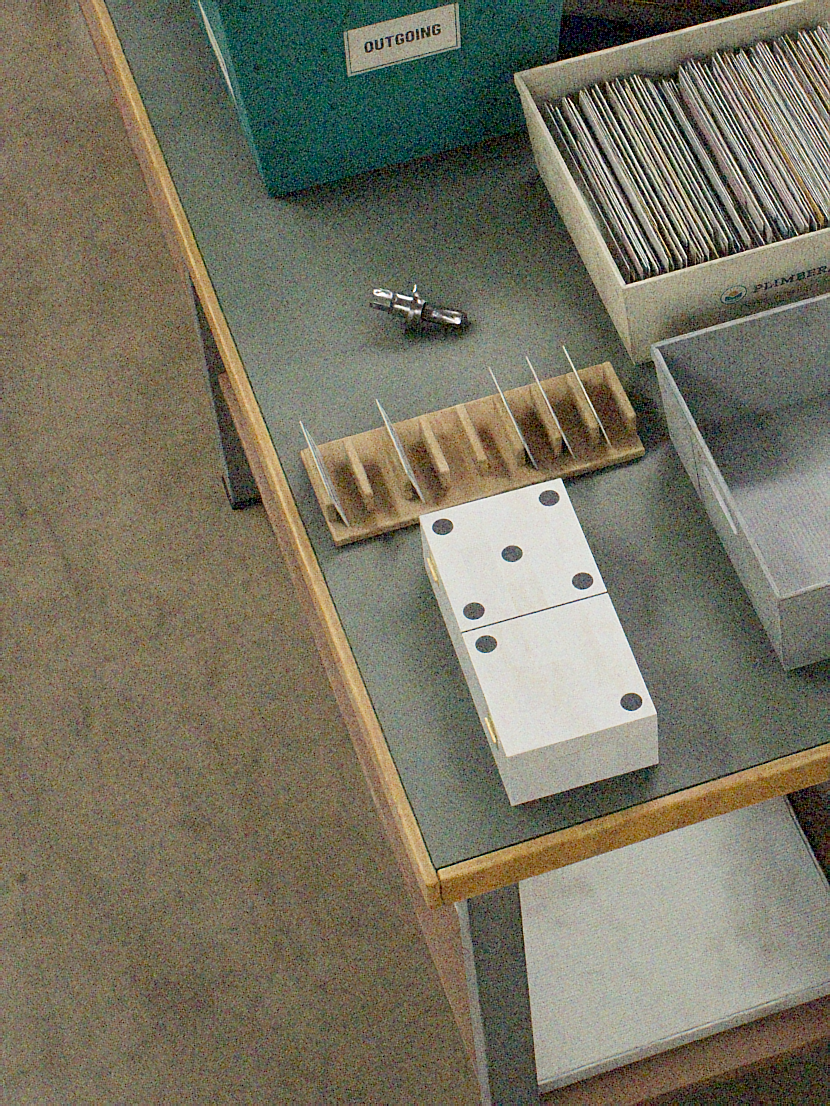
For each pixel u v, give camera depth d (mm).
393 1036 3202
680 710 2505
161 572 3608
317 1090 3161
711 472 2523
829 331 2673
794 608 2450
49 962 3262
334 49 2770
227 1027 3210
